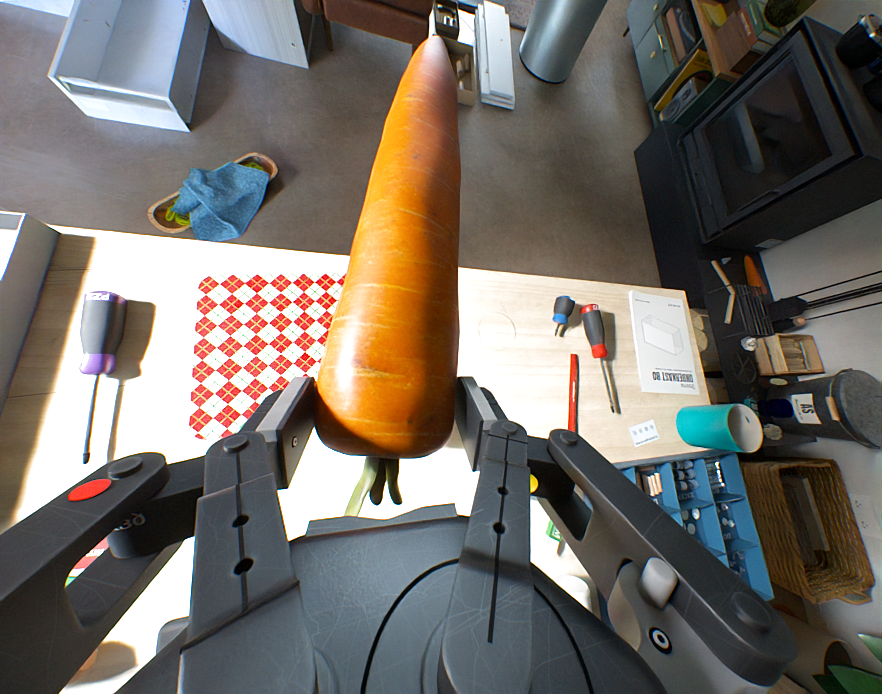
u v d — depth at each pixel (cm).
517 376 49.8
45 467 32.3
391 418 9.9
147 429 35.4
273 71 140.1
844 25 138.9
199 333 38.9
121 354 36.5
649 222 181.8
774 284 161.1
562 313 52.4
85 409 34.4
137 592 6.1
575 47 174.1
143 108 112.5
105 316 34.7
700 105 169.5
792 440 138.5
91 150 111.3
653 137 181.1
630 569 6.2
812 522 132.2
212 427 36.8
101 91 115.2
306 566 5.0
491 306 51.8
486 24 177.8
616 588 6.0
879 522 124.1
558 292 56.4
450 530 5.9
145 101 118.7
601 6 158.6
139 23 126.1
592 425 51.3
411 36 136.3
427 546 5.6
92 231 38.9
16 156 104.5
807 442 140.8
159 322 38.4
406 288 11.1
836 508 131.8
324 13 137.0
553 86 191.8
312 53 148.5
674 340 60.9
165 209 110.0
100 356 34.1
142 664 30.6
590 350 55.0
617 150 192.9
